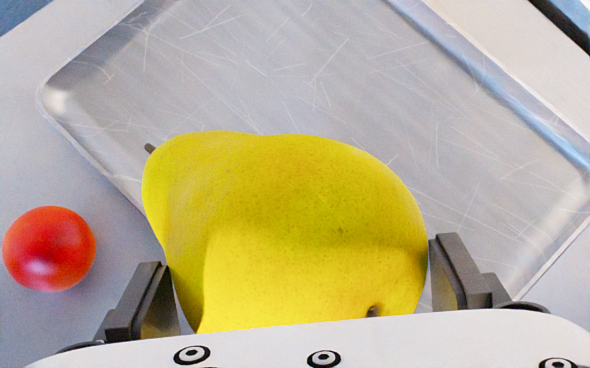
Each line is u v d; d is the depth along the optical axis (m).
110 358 0.121
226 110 0.543
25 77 0.544
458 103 0.554
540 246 0.523
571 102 0.560
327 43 0.562
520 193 0.536
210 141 0.209
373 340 0.117
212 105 0.544
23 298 0.499
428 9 0.556
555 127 0.541
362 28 0.568
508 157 0.543
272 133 0.540
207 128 0.539
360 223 0.170
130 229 0.516
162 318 0.182
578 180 0.541
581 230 0.510
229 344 0.121
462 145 0.544
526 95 0.542
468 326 0.119
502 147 0.545
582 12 0.578
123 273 0.507
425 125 0.547
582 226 0.511
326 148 0.185
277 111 0.545
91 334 0.495
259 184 0.172
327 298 0.168
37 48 0.551
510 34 0.573
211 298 0.172
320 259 0.165
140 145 0.532
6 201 0.517
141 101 0.542
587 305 0.516
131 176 0.525
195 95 0.545
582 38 0.598
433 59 0.563
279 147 0.184
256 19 0.565
